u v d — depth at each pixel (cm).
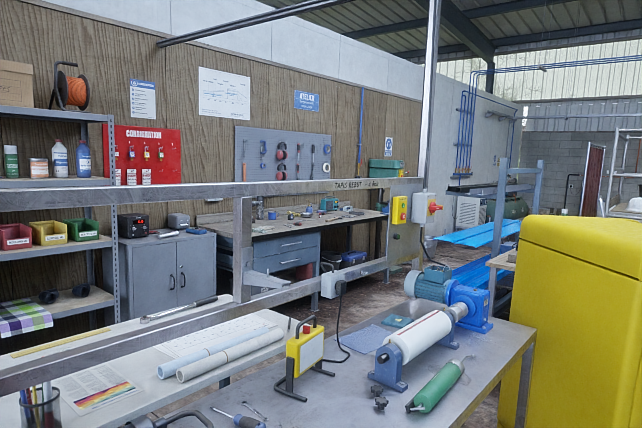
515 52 1165.5
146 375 130.3
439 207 195.3
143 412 114.9
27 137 288.9
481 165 953.2
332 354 153.1
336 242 570.7
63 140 305.8
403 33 1220.4
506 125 1050.7
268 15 265.6
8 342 295.0
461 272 387.2
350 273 168.3
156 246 320.5
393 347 132.4
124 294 315.0
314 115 506.8
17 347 299.5
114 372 131.0
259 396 124.9
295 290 144.3
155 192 101.4
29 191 81.7
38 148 294.6
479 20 1082.4
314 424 112.9
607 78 1048.8
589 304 182.2
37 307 279.9
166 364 129.2
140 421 93.8
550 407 204.5
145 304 319.4
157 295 326.0
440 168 793.3
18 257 253.5
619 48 1028.4
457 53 1285.2
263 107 444.9
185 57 370.6
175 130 370.7
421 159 207.8
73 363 91.7
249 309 129.2
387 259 188.5
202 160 396.3
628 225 209.9
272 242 375.8
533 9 1002.8
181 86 371.0
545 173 1128.6
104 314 341.1
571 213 1097.9
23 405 97.2
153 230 361.8
